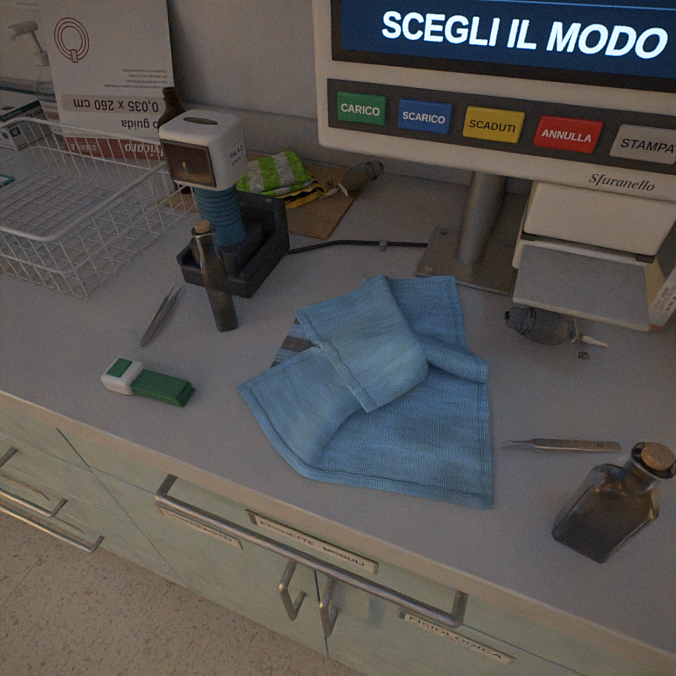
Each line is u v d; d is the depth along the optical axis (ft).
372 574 1.666
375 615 2.014
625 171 1.267
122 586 3.859
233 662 3.475
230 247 1.831
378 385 1.455
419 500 1.294
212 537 2.159
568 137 1.244
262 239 1.952
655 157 1.200
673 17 1.019
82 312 1.873
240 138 1.613
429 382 1.565
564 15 1.086
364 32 1.269
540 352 1.670
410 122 1.374
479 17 1.150
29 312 1.880
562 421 1.465
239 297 1.918
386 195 2.478
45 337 1.777
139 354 1.705
